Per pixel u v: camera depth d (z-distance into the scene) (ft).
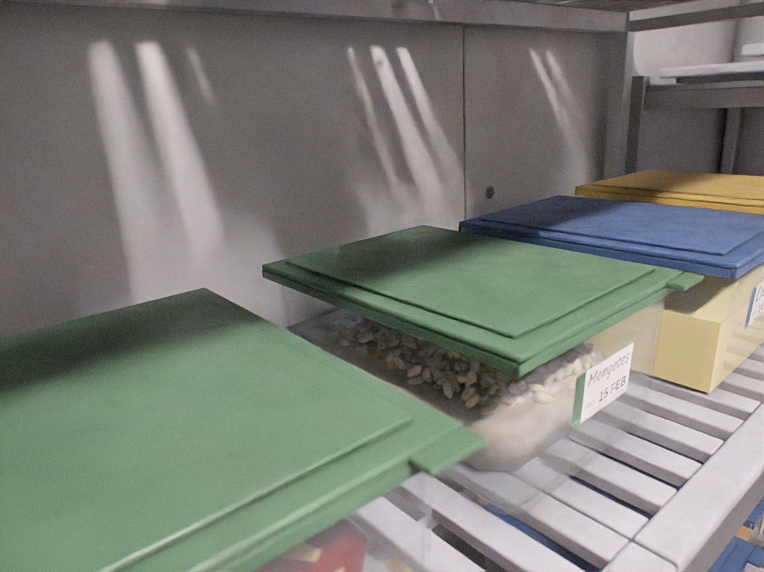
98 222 1.854
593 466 1.368
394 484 0.757
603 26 3.241
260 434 0.807
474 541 1.183
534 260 1.560
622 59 3.461
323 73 2.288
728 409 1.601
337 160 2.417
